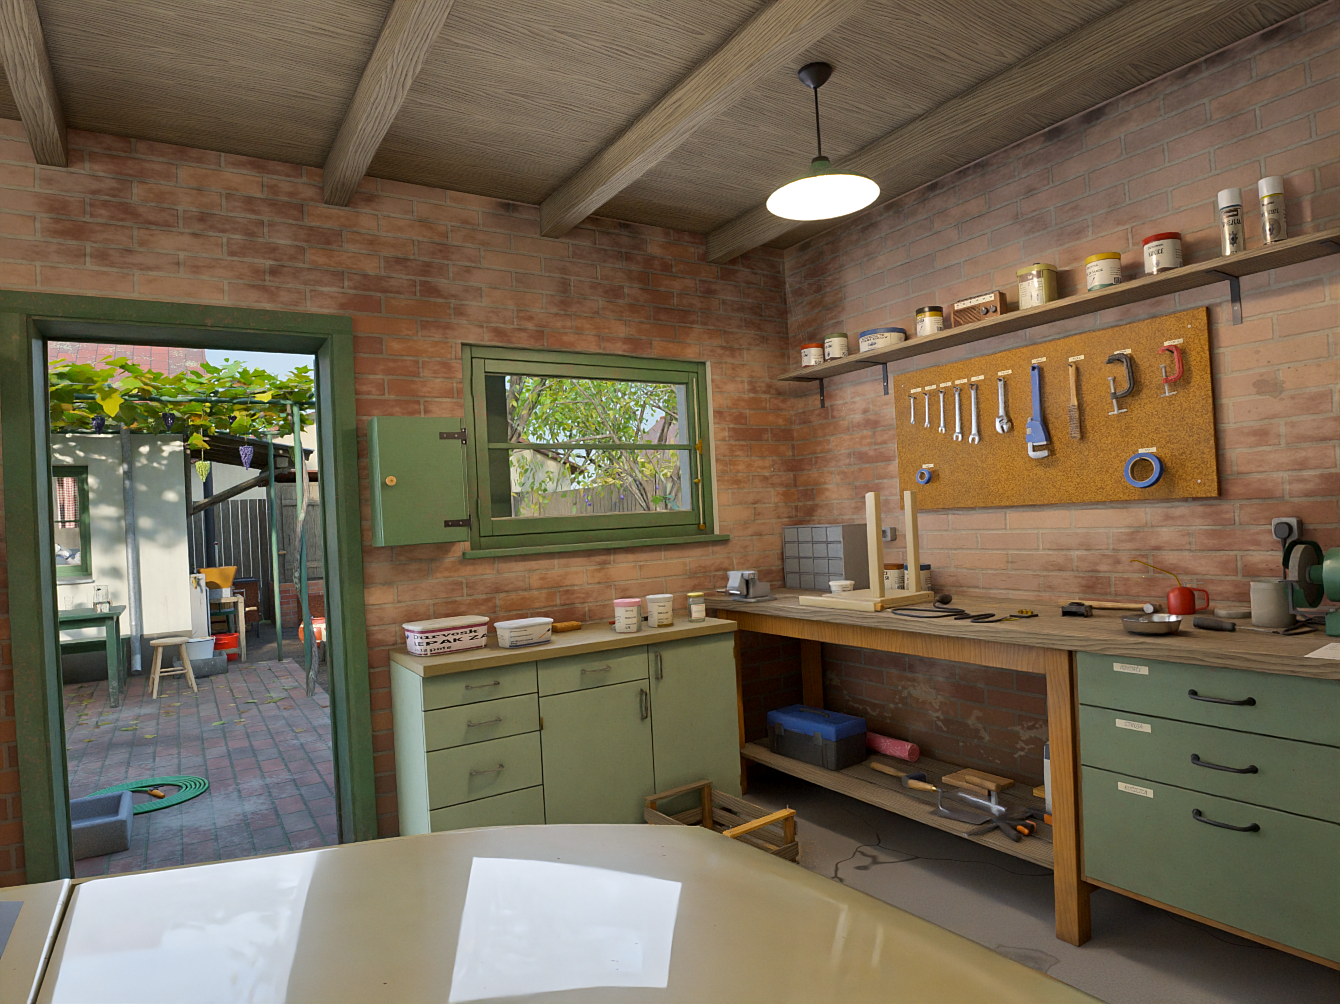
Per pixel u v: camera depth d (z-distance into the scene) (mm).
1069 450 2724
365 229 2885
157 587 7497
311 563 11009
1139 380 2512
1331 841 1658
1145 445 2505
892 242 3388
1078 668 2146
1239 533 2309
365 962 721
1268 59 2179
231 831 3354
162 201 2536
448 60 2194
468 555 3015
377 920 816
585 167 2900
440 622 2761
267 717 5480
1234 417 2308
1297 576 1897
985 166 2985
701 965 746
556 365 3323
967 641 2457
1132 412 2535
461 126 2570
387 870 968
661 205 3330
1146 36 2012
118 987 652
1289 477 2194
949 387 3138
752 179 3111
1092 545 2697
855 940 840
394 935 781
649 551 3496
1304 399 2155
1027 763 2936
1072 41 2182
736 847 1174
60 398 5299
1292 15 2117
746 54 2089
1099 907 2368
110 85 2189
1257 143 2218
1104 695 2086
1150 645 1929
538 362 3281
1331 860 1658
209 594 8031
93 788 4009
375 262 2901
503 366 3196
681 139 2477
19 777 2273
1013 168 2886
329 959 723
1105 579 2663
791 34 1944
